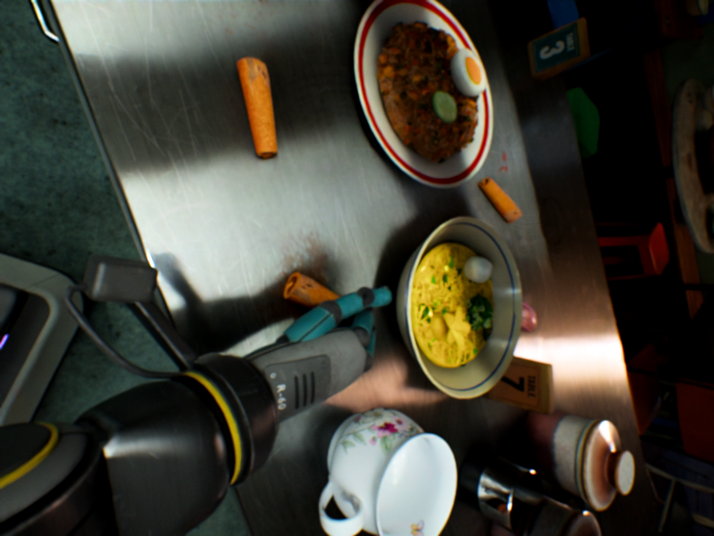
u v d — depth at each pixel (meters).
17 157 0.914
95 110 0.255
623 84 2.621
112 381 0.998
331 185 0.362
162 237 0.274
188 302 0.281
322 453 0.339
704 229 1.674
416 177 0.399
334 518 0.342
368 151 0.391
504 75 0.547
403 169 0.387
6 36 0.916
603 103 2.749
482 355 0.401
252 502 0.300
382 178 0.400
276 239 0.325
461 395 0.344
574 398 0.609
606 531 0.645
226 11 0.312
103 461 0.127
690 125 1.644
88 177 0.995
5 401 0.697
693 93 1.704
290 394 0.201
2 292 0.416
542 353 0.561
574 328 0.623
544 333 0.568
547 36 0.565
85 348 0.969
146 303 0.167
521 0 0.587
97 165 1.008
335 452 0.315
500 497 0.394
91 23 0.256
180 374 0.175
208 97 0.299
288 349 0.209
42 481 0.107
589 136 1.743
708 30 2.222
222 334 0.294
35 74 0.944
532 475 0.410
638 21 1.596
